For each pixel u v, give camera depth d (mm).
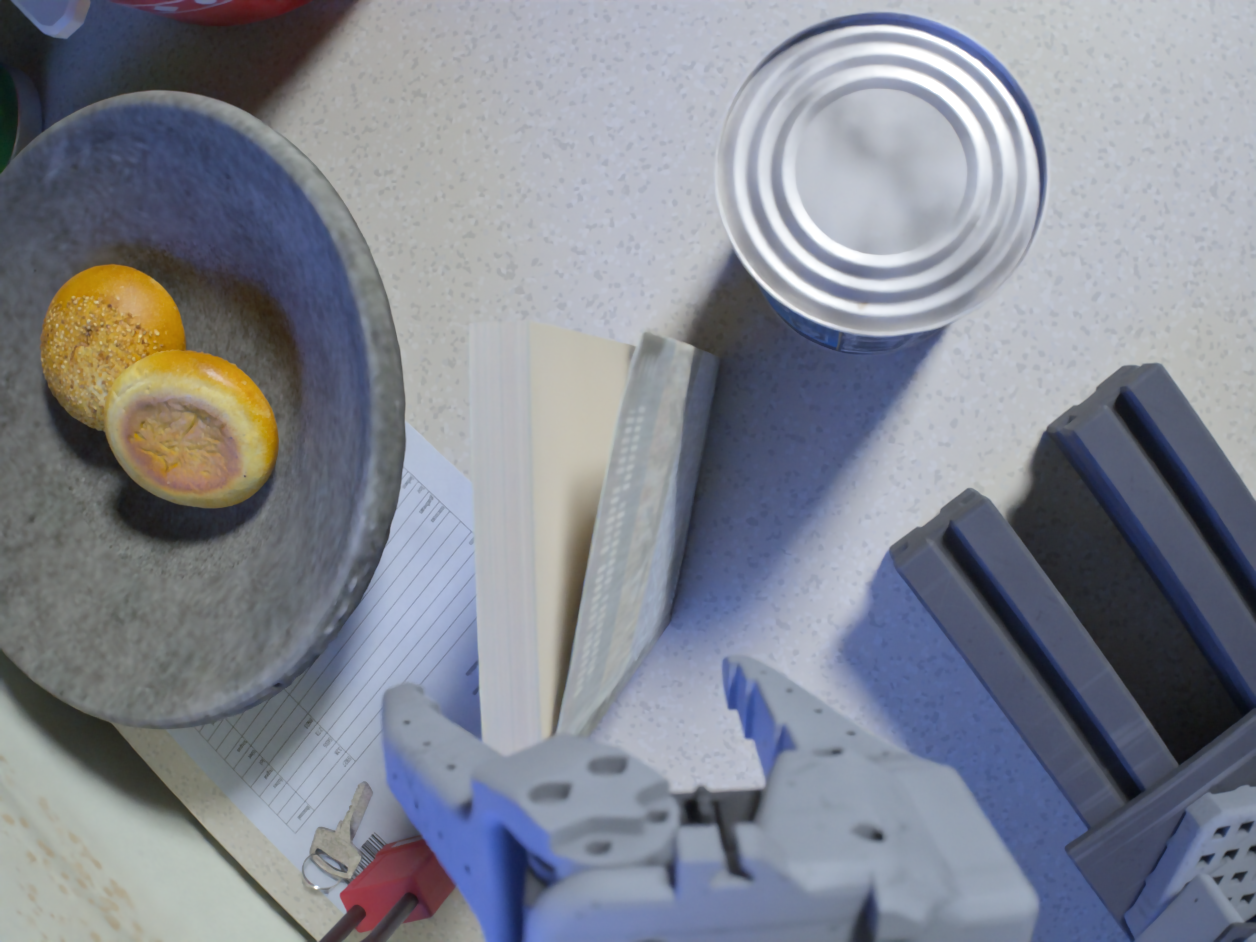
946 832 118
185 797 423
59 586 376
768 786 119
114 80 402
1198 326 312
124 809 418
